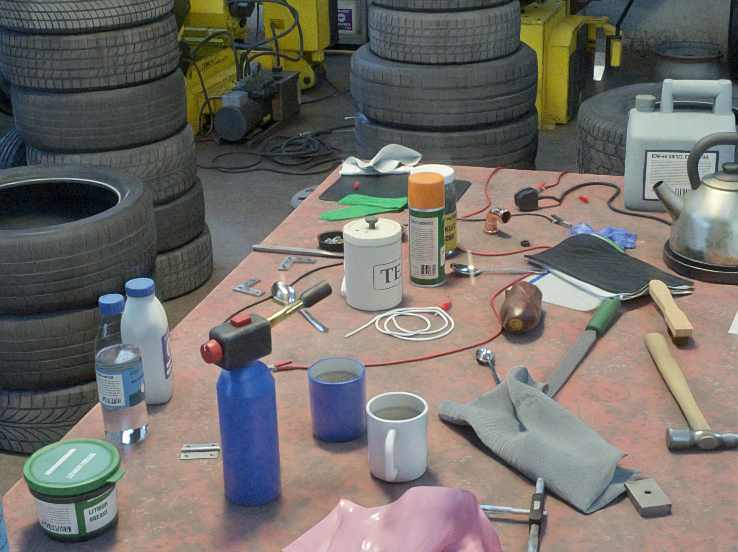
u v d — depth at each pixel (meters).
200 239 4.438
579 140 3.965
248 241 4.890
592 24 6.683
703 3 7.507
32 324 3.230
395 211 2.584
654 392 1.833
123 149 4.084
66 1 3.833
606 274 2.225
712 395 1.820
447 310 2.124
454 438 1.725
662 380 1.867
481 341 2.008
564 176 2.777
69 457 1.541
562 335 2.020
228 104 6.018
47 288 3.187
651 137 2.486
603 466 1.594
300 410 1.811
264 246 2.395
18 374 3.281
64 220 3.769
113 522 1.545
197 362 1.965
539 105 6.186
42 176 3.649
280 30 6.901
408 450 1.602
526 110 4.194
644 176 2.518
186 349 2.010
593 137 3.859
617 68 6.332
